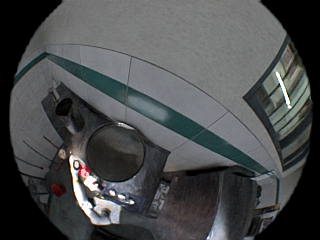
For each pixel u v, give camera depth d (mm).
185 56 158
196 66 165
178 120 294
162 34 136
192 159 484
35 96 350
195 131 303
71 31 126
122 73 235
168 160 634
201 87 194
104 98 361
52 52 216
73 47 188
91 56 213
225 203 219
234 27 70
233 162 370
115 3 76
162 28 126
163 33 134
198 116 252
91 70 262
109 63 220
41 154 534
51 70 417
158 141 454
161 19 110
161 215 465
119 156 317
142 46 167
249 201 220
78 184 420
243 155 298
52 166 812
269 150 206
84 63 244
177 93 226
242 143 252
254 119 176
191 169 641
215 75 161
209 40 115
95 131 322
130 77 237
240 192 265
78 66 265
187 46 141
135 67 209
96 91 346
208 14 74
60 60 265
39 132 527
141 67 205
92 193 1045
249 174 341
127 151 341
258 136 202
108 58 207
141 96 277
